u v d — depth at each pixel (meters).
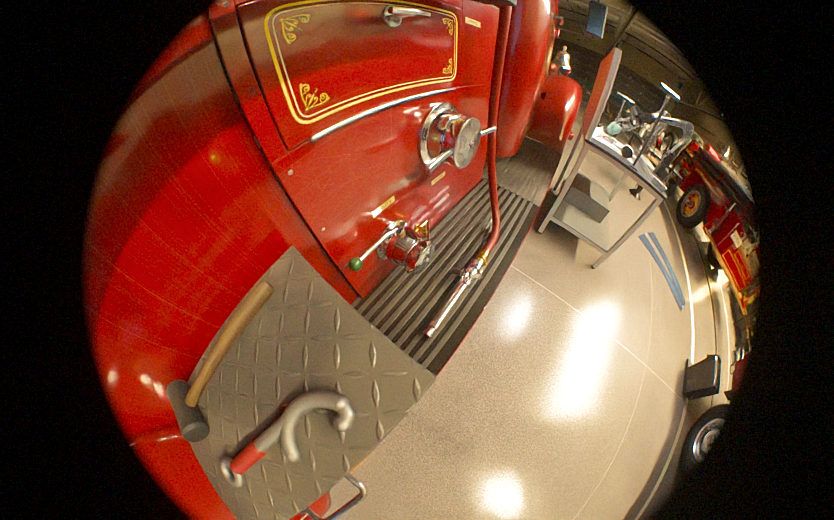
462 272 0.574
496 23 0.263
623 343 0.917
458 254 0.722
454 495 0.602
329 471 0.134
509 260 0.706
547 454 0.664
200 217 0.155
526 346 1.013
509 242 0.743
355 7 0.100
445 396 0.911
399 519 0.513
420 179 0.530
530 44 0.341
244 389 0.174
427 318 0.613
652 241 1.378
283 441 0.132
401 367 0.200
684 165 1.397
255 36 0.059
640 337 0.905
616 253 1.305
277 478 0.115
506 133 0.742
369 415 0.173
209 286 0.206
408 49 0.218
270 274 0.265
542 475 0.593
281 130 0.182
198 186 0.134
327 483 0.124
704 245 1.300
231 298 0.255
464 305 0.629
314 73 0.157
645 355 0.823
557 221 1.219
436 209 0.724
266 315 0.231
